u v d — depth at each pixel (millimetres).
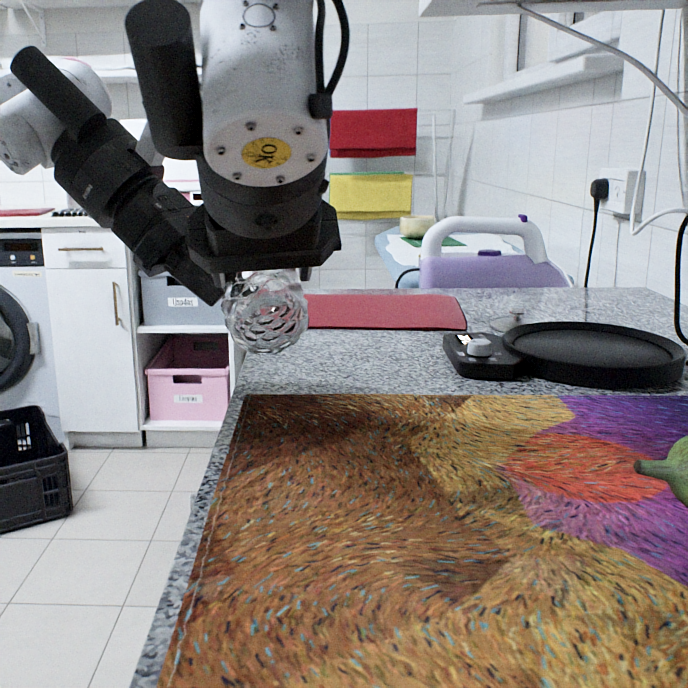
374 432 582
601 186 1201
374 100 2845
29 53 645
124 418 2604
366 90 2837
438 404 642
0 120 656
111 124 674
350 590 378
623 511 452
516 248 1686
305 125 343
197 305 2554
